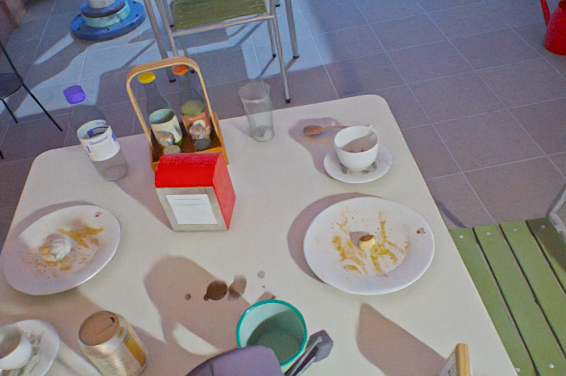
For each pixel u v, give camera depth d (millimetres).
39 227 970
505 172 1956
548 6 2793
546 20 2530
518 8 2820
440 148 2098
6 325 768
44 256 927
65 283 863
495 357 698
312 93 2497
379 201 901
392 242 847
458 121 2205
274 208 952
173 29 3186
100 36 3193
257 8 2227
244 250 889
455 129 2170
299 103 2451
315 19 3037
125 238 947
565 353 986
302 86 2551
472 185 1930
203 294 835
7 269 900
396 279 785
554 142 2037
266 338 744
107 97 2717
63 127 2568
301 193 970
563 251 1148
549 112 2169
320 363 724
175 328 796
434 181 1970
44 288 861
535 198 1845
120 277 882
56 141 2489
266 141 1095
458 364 608
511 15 2777
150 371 750
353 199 911
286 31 2978
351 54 2705
